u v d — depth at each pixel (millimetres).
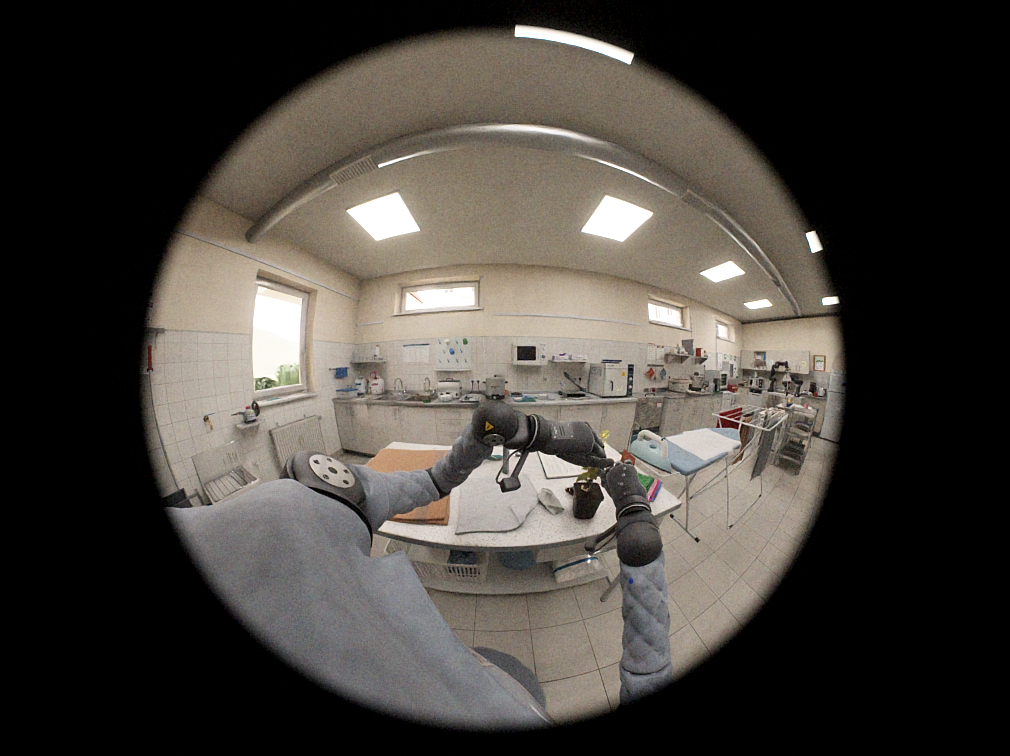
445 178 921
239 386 725
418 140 459
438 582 595
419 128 445
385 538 984
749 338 2205
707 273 1400
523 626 433
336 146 355
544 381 2621
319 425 1690
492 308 2536
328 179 492
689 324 2485
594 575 572
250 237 495
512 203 1247
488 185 1030
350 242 1457
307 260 1333
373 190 870
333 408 2077
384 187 876
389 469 696
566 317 2517
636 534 152
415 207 1203
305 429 1460
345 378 2362
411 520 435
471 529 424
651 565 112
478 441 265
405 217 1286
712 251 992
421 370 2634
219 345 499
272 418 1088
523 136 474
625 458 476
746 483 715
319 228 1044
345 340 2327
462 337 2568
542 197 1137
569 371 2612
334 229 1154
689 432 814
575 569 608
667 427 2082
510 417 253
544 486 630
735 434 587
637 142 372
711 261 1157
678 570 451
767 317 1435
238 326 672
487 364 2616
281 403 1224
